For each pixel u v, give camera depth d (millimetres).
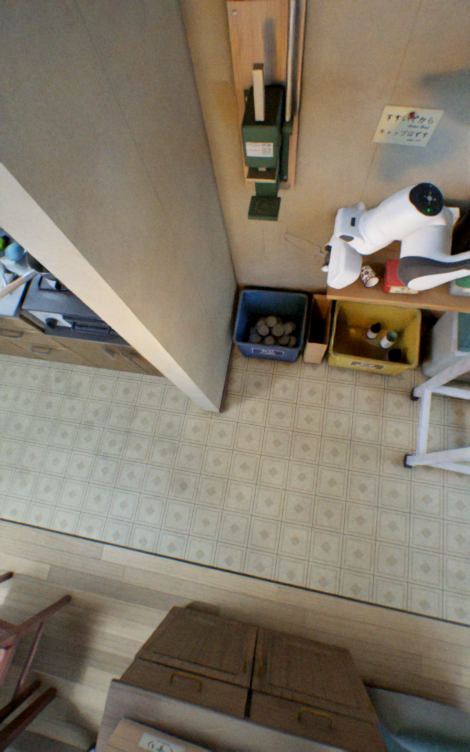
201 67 899
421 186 660
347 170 1115
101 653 1668
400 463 1768
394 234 720
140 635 1672
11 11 380
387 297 1166
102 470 1928
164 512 1826
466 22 728
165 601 1703
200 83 938
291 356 1871
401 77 843
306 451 1836
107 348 1580
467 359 1293
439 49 779
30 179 436
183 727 965
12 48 387
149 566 1757
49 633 1719
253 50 824
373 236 755
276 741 934
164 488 1862
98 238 594
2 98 384
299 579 1667
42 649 1701
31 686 1617
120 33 578
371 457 1792
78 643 1692
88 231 564
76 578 1779
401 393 1870
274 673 1211
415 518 1688
